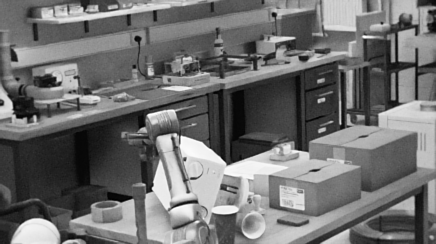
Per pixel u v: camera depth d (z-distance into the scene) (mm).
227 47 6711
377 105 8519
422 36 8453
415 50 8658
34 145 5490
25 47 5362
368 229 4437
